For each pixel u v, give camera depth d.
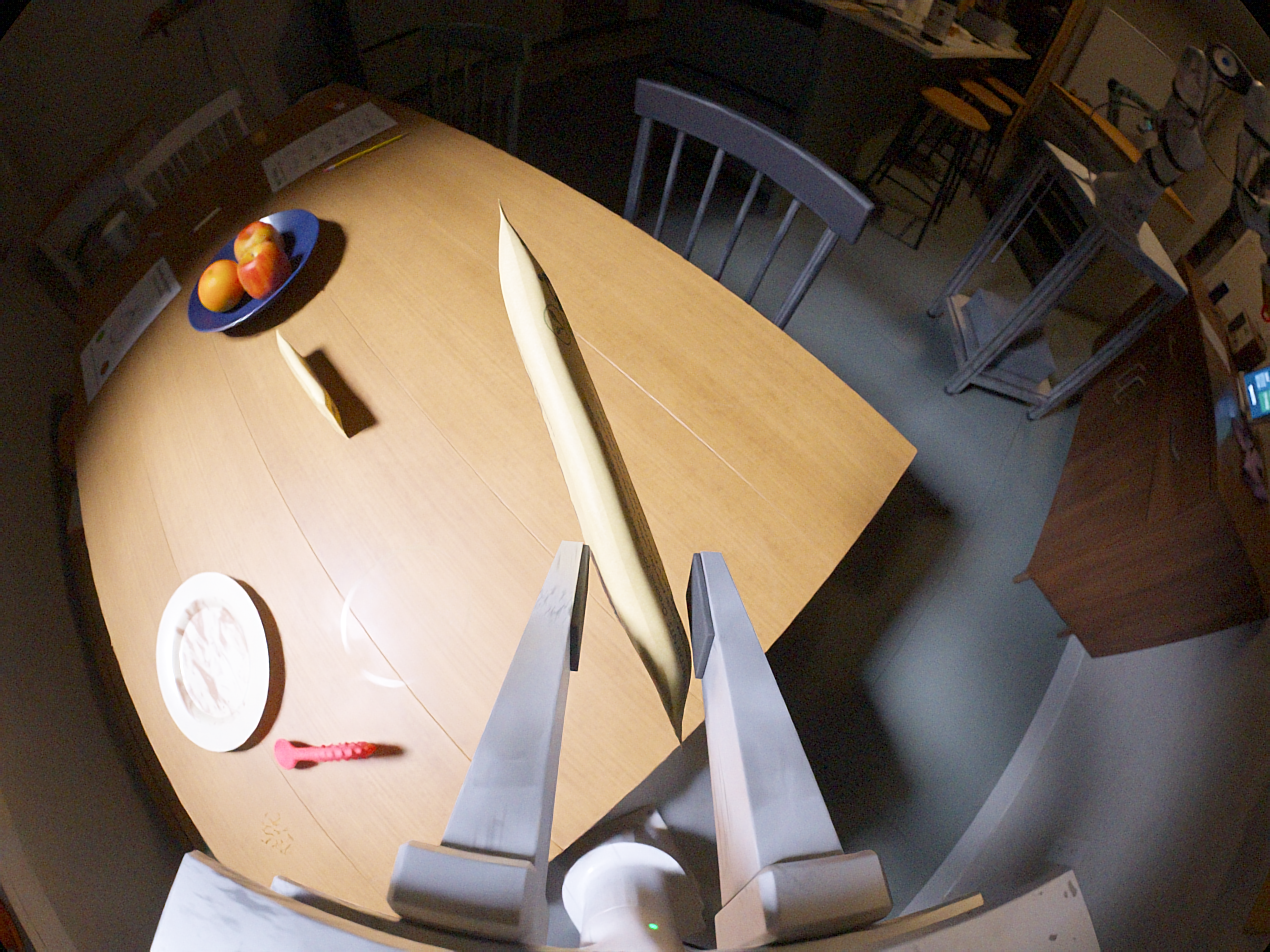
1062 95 1.096
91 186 0.657
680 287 0.551
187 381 0.481
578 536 0.440
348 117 0.727
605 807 0.357
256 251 0.473
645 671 0.401
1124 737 0.667
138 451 0.440
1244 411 0.546
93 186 0.665
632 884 0.329
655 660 0.115
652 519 0.449
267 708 0.358
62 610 0.535
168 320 0.521
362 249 0.563
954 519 1.281
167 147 0.659
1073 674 1.019
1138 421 0.864
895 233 1.738
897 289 1.602
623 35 2.478
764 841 0.060
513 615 0.412
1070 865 0.536
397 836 0.331
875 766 1.030
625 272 0.555
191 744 0.328
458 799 0.062
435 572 0.420
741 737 0.079
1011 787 0.926
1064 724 0.923
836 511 0.461
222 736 0.325
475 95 2.034
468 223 0.582
